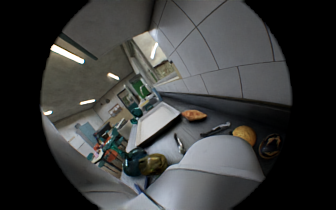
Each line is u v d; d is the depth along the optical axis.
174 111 0.490
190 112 0.337
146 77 2.023
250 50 0.068
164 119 0.507
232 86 0.165
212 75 0.211
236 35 0.073
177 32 0.191
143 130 0.540
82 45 0.108
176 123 0.397
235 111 0.184
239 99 0.164
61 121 1.121
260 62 0.062
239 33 0.065
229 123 0.187
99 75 1.950
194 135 0.260
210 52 0.160
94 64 1.322
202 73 0.246
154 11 0.161
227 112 0.224
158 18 0.184
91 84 1.920
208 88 0.269
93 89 2.312
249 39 0.056
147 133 0.468
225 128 0.189
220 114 0.257
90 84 1.862
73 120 1.807
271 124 0.067
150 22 0.235
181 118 0.410
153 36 0.314
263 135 0.079
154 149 0.308
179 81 0.447
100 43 0.167
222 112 0.251
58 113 0.891
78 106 2.025
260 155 0.051
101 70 1.821
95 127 3.099
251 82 0.104
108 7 0.063
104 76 2.294
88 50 0.146
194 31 0.145
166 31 0.221
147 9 0.143
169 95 0.825
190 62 0.259
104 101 4.034
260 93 0.090
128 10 0.111
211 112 0.302
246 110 0.140
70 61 0.588
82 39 0.091
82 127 1.929
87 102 2.520
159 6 0.130
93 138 2.207
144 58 1.100
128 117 4.772
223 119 0.228
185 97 0.492
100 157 0.808
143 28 0.247
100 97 3.767
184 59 0.274
